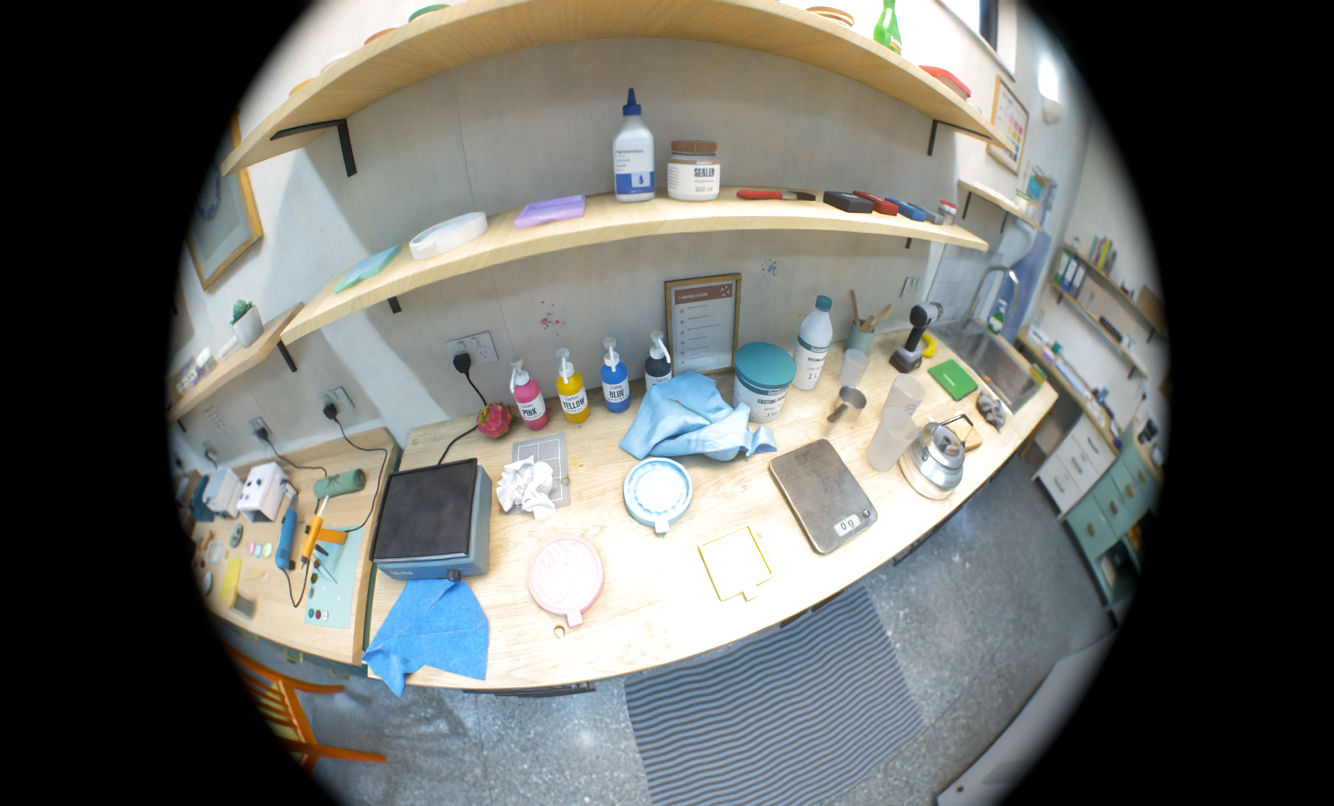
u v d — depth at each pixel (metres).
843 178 0.642
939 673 0.830
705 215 0.417
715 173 0.453
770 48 0.400
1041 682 0.509
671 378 0.840
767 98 0.497
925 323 0.748
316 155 0.278
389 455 0.701
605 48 0.383
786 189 0.616
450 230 0.401
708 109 0.496
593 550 0.522
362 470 0.626
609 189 0.555
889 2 0.273
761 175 0.606
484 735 0.762
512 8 0.190
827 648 1.046
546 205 0.488
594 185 0.542
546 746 0.782
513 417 0.758
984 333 1.105
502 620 0.439
